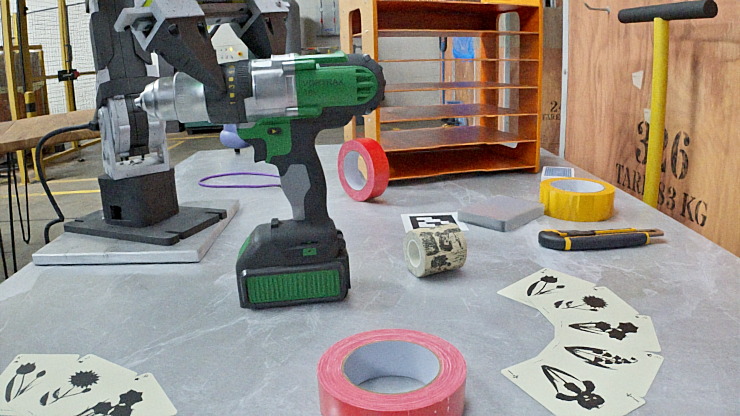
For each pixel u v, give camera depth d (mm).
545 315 452
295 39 7171
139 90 621
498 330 433
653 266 543
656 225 676
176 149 6098
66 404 333
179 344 422
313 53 7798
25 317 462
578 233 605
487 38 1095
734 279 495
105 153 650
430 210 777
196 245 615
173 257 599
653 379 346
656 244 607
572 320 439
